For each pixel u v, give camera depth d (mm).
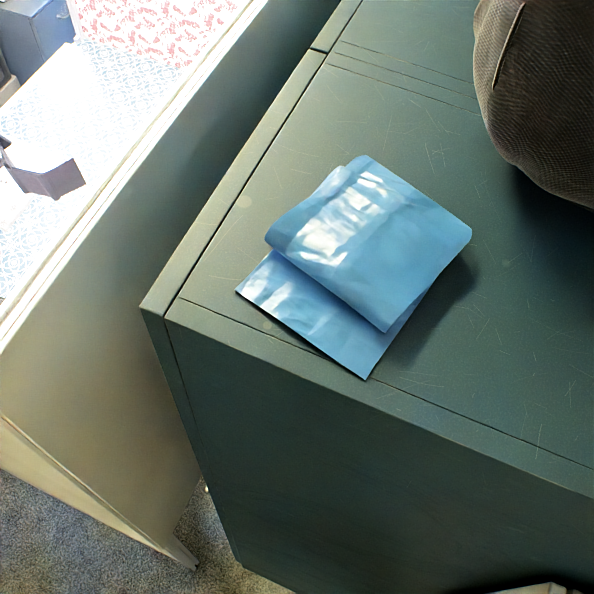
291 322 387
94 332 574
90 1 1930
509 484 374
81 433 631
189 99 580
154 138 552
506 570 557
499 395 371
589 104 319
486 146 480
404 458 415
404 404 366
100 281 547
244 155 468
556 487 348
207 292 400
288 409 433
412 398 368
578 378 379
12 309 461
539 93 342
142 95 1942
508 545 486
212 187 730
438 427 359
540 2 308
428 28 556
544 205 451
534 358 385
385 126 486
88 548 1949
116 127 1865
